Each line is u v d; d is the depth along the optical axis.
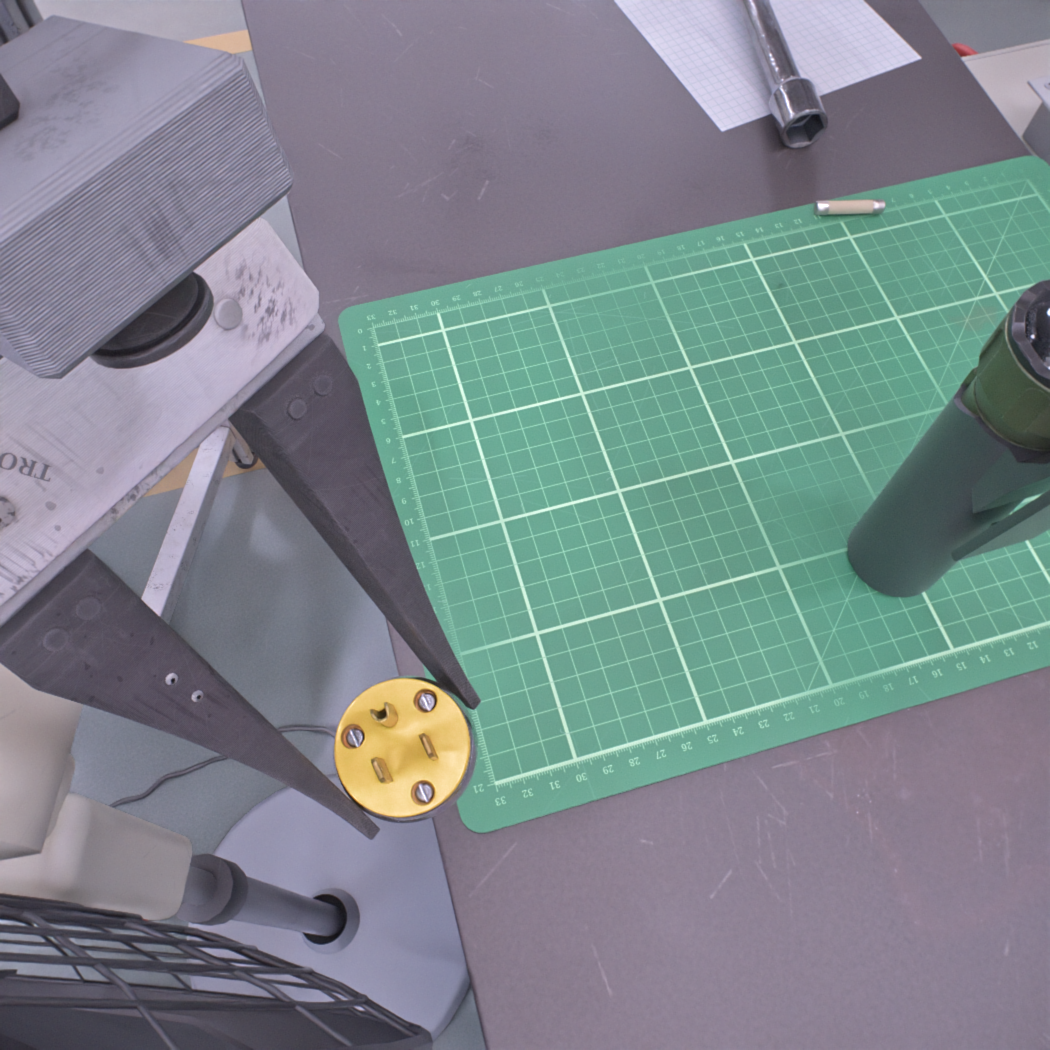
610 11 0.512
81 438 0.158
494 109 0.478
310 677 1.394
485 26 0.507
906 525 0.314
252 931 1.202
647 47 0.499
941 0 2.080
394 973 1.181
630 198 0.451
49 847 0.450
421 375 0.402
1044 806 0.324
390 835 1.258
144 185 0.088
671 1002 0.298
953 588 0.357
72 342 0.089
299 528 1.504
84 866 0.463
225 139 0.093
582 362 0.405
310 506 0.208
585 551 0.365
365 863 1.236
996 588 0.357
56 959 0.241
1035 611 0.353
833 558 0.363
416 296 0.421
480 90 0.485
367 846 1.248
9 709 0.356
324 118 0.476
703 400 0.396
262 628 1.429
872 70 0.490
